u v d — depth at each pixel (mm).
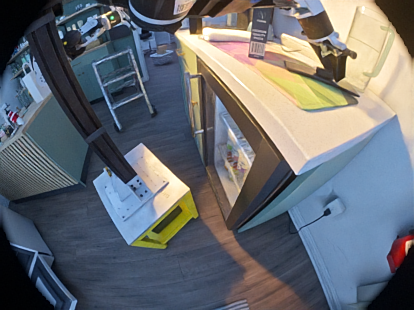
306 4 116
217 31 384
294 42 405
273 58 291
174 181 566
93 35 272
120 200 482
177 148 1280
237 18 575
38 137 544
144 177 563
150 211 486
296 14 151
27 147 491
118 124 1335
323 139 128
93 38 268
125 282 599
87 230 780
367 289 219
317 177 276
